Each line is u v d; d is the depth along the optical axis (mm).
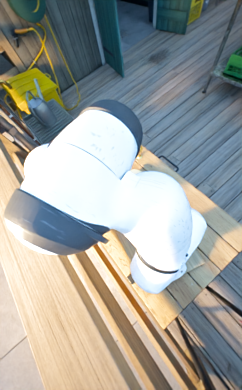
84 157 145
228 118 1619
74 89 2321
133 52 2432
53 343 275
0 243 373
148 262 303
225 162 1432
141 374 400
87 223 141
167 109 1824
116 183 164
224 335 976
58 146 151
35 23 1653
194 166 1472
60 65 2071
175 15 2231
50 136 1297
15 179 447
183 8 2127
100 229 152
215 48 2110
